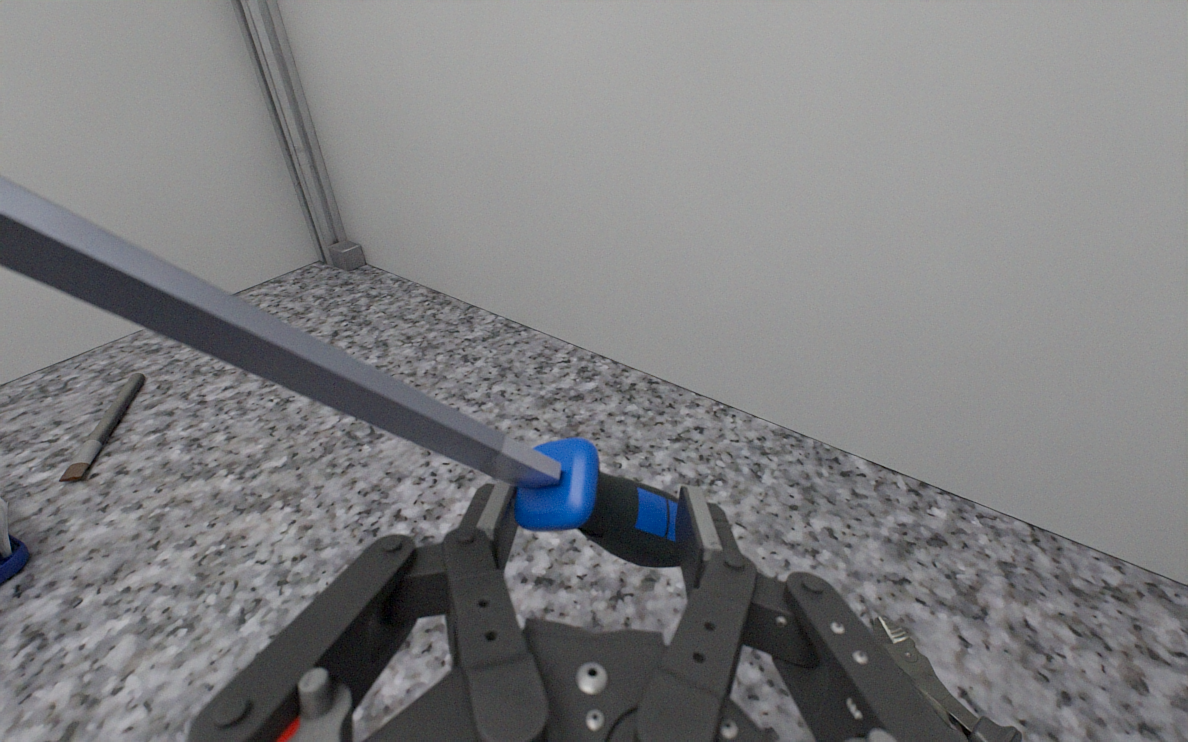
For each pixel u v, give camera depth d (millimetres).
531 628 109
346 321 689
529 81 486
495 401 552
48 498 446
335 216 803
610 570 390
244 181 712
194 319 90
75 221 76
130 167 605
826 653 107
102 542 410
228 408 543
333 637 101
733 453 489
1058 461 387
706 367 537
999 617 360
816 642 111
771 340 476
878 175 361
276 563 395
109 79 564
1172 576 381
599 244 537
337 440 504
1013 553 401
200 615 361
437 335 660
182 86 619
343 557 399
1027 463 400
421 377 587
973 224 343
